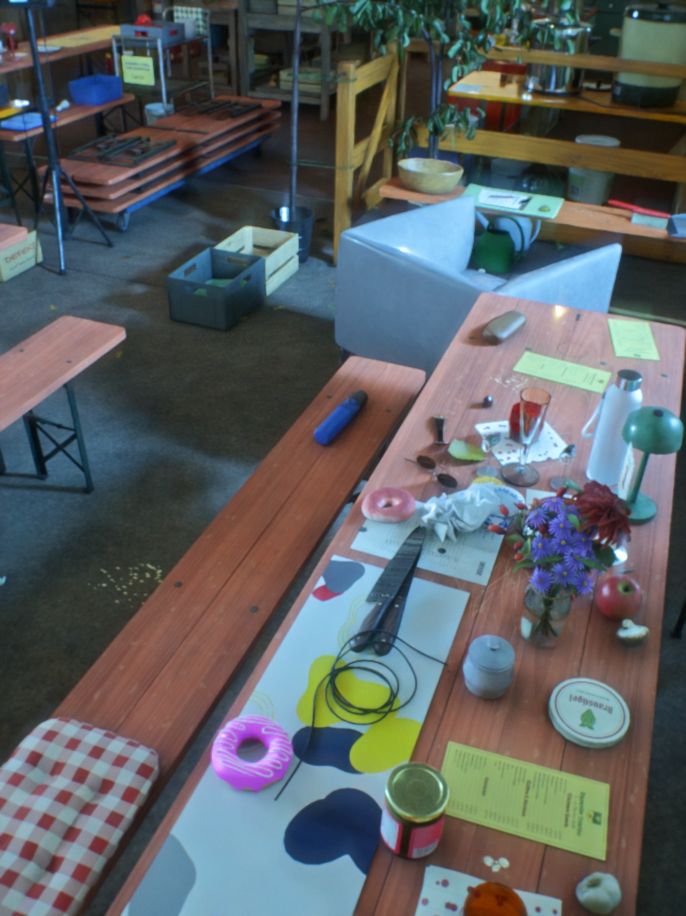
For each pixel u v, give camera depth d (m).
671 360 1.984
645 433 1.363
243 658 1.574
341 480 2.033
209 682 1.513
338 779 1.033
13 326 3.719
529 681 1.171
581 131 7.015
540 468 1.600
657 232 3.611
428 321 2.599
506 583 1.334
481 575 1.347
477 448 1.630
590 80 8.943
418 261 2.575
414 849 0.931
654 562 1.385
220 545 1.824
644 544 1.423
